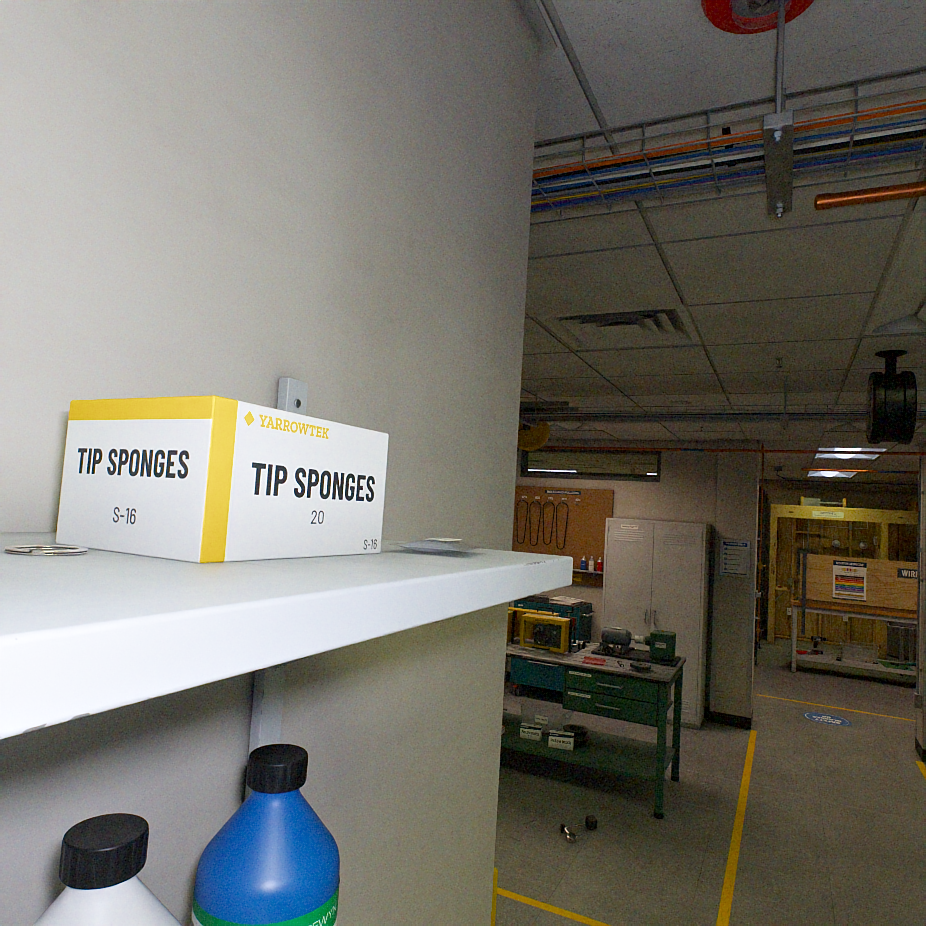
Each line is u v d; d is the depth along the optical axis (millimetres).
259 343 551
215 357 510
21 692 130
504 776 4634
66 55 400
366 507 373
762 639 10851
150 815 467
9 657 127
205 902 353
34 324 387
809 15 1038
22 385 382
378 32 697
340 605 222
